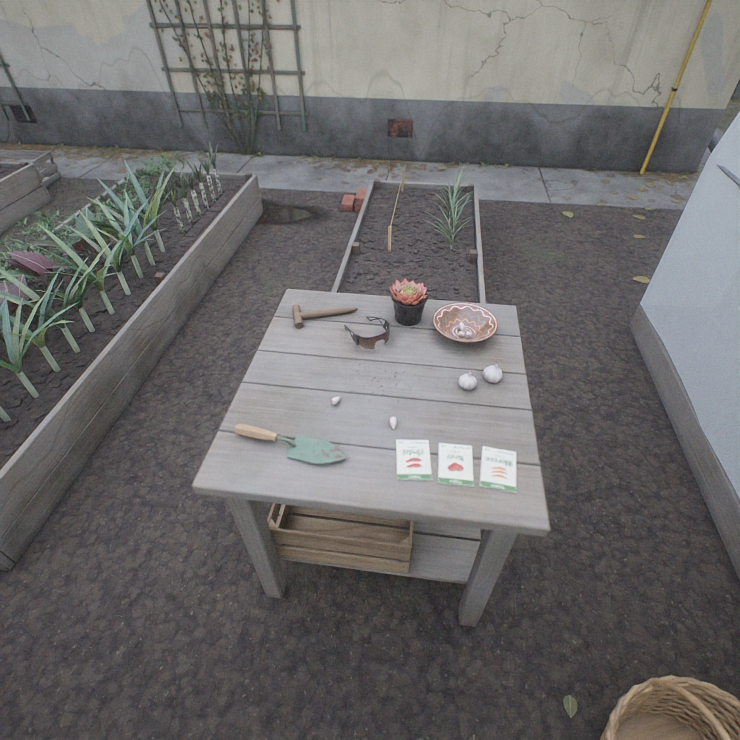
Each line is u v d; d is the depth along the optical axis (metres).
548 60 3.942
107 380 2.084
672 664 1.444
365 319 1.507
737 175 1.866
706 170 2.057
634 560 1.684
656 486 1.909
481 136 4.418
